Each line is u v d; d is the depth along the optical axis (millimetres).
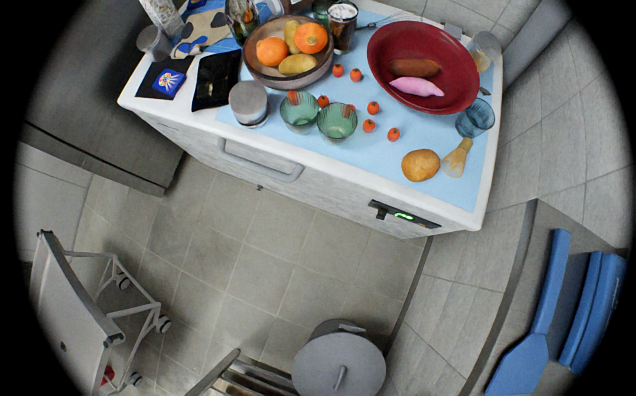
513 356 229
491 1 612
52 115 530
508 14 620
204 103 683
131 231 1504
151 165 1222
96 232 1507
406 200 639
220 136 686
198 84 660
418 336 1022
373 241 1469
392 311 1402
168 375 1339
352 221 1489
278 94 684
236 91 560
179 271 1459
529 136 687
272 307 1420
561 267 237
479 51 590
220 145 686
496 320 263
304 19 629
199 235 1492
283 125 669
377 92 680
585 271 248
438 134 658
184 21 754
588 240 255
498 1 594
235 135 671
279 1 639
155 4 565
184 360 1362
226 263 1464
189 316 1413
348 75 690
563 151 494
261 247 1476
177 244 1486
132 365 1343
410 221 874
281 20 633
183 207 1522
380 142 656
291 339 1388
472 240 912
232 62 693
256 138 667
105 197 1548
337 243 1471
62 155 639
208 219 1507
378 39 598
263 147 666
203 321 1408
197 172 1555
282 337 1390
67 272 727
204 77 650
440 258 1162
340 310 1412
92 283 1444
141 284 1446
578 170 421
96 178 1575
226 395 917
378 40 598
